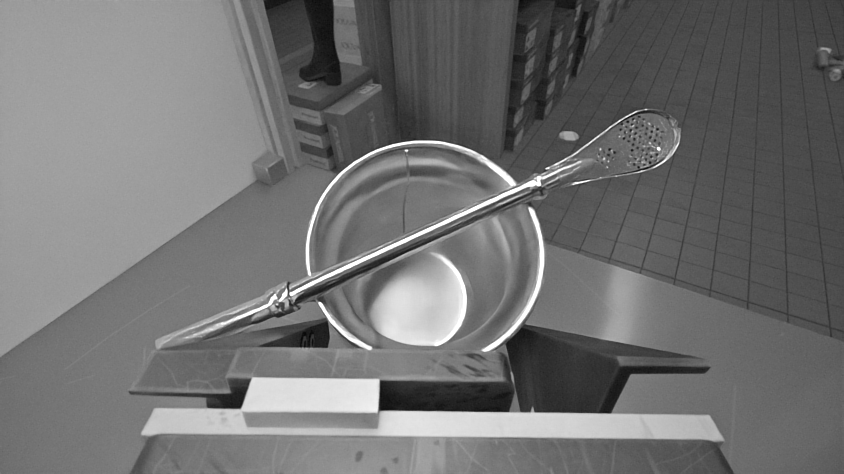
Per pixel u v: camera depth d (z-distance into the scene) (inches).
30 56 17.73
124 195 22.70
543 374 5.40
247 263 24.03
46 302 21.17
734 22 135.75
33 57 17.82
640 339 19.31
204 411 3.08
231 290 22.62
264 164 28.75
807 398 17.01
